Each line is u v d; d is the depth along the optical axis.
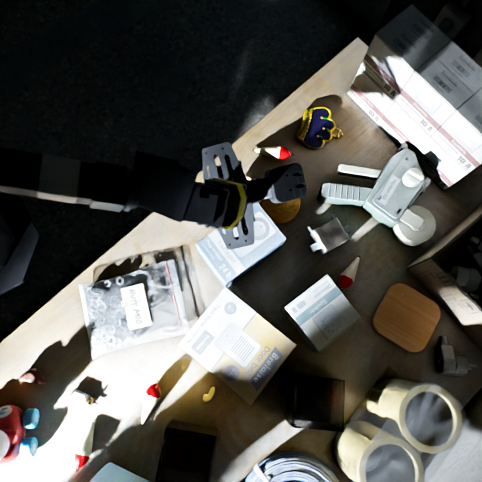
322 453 0.747
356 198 0.808
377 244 0.828
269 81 1.772
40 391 0.761
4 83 1.751
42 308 0.792
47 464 0.737
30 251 0.805
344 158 0.864
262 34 1.819
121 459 0.740
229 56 1.794
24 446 0.715
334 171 0.858
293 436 0.752
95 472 0.735
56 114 1.726
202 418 0.756
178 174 0.506
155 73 1.772
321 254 0.822
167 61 1.784
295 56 1.799
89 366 0.772
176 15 1.832
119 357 0.776
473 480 0.630
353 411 0.763
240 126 1.728
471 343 0.791
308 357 0.781
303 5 1.852
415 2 1.552
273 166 0.858
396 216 0.795
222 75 1.775
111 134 1.711
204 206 0.527
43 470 0.735
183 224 0.830
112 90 1.752
